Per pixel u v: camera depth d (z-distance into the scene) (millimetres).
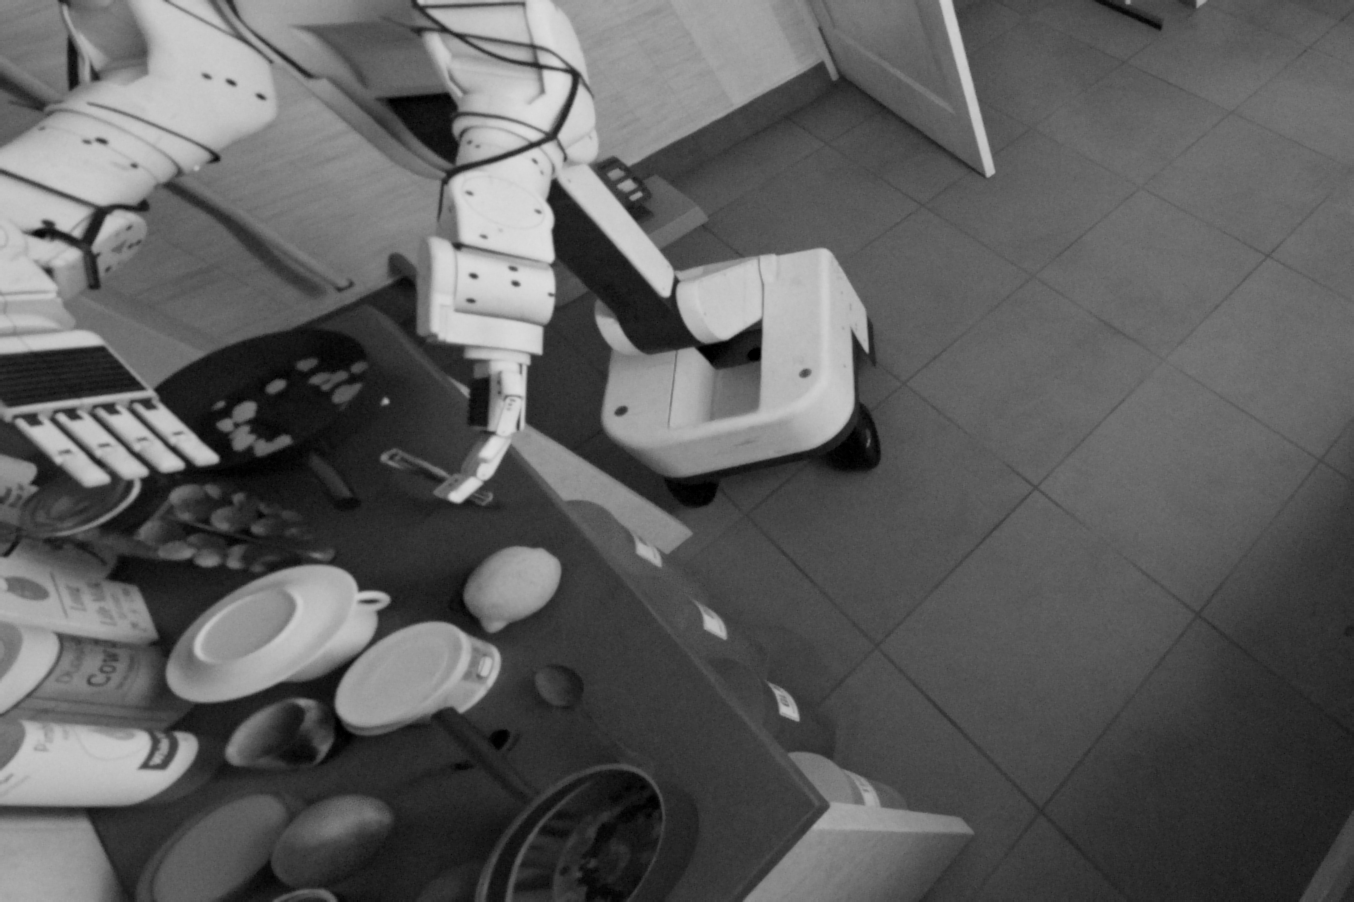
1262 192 2409
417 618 861
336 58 953
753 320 1613
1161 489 1828
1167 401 1970
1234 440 1900
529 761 775
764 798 748
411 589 880
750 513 1817
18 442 1532
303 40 920
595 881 714
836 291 1782
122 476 757
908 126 2640
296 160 1867
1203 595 1679
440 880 676
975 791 1470
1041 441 1911
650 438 1492
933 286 2216
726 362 1799
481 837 740
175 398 996
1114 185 2444
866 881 1035
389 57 972
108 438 766
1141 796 1458
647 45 2250
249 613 798
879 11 2239
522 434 1339
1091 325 2119
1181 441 1902
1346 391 1975
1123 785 1470
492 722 797
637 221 2287
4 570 797
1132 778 1476
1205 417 1940
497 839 739
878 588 1704
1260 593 1679
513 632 849
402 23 850
